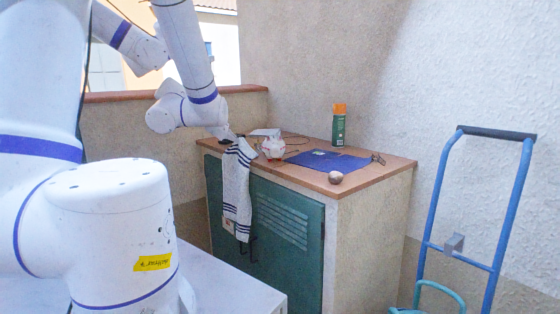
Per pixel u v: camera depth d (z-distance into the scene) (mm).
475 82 956
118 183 393
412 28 1069
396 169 1055
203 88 891
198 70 842
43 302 579
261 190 1165
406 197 1190
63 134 485
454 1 956
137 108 1333
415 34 1065
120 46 920
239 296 586
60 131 486
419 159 1147
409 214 1226
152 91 1422
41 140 451
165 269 458
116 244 395
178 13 709
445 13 981
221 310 553
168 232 460
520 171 804
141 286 429
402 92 1144
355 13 1227
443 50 1008
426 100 1082
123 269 408
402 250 1279
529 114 872
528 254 944
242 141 1215
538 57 832
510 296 1007
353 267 1034
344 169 1048
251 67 1836
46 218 394
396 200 1138
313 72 1463
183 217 1599
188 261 694
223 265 678
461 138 1020
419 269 1032
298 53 1513
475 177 1012
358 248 1028
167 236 458
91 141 1246
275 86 1701
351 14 1242
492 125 945
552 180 863
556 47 802
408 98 1131
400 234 1229
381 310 1271
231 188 1318
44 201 398
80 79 540
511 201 822
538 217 905
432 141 1096
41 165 449
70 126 511
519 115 889
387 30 1140
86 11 551
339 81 1356
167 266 462
